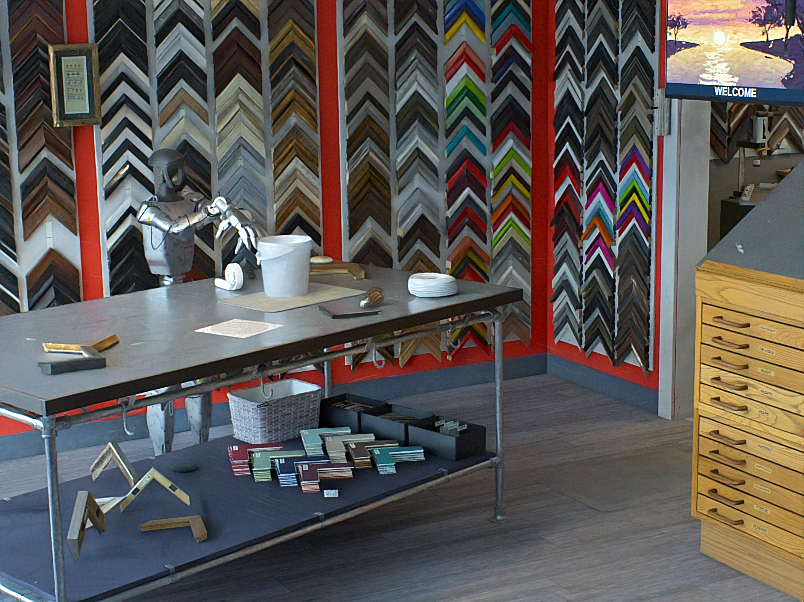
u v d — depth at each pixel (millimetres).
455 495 5459
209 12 6080
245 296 4943
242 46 6176
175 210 5475
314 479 4744
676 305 6297
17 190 5816
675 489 5450
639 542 4945
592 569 4714
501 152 6875
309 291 5012
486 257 6901
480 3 6682
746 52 5442
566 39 6777
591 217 6737
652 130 6283
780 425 4381
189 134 6128
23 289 5896
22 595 3978
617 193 6566
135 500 4685
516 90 6884
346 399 5621
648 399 6540
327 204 6514
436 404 6730
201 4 6026
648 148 6308
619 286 6597
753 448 4502
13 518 4536
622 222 6513
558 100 6864
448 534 5052
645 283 6445
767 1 5313
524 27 6821
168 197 5487
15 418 3839
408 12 6515
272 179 6349
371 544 4970
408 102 6589
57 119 5780
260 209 6327
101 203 5993
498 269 6984
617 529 5072
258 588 4605
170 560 4162
